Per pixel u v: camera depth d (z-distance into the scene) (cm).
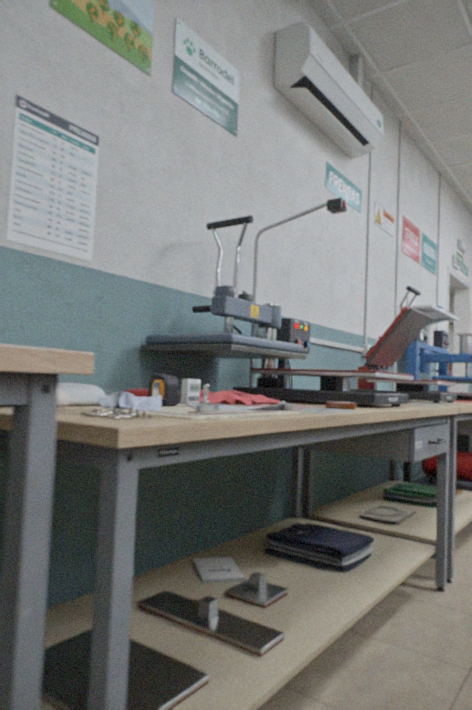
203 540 219.9
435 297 508.8
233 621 147.2
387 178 399.0
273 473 265.3
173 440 81.6
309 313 296.5
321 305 308.7
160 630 144.3
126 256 184.5
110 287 178.6
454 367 629.7
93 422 78.5
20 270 151.4
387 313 399.8
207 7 221.0
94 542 173.4
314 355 301.6
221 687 118.7
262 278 256.4
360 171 356.1
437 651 175.6
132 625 146.5
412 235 447.7
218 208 227.6
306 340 240.9
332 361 321.1
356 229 350.8
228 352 178.4
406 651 174.7
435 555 229.7
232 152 235.9
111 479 77.3
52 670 119.1
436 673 162.0
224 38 230.8
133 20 186.1
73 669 119.8
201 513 218.7
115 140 180.3
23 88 152.0
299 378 287.2
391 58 340.9
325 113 281.7
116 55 180.5
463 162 491.4
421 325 308.5
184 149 209.4
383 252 392.4
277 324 216.5
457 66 346.3
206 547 221.5
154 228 195.8
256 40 251.5
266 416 109.7
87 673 118.5
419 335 414.1
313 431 127.7
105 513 77.5
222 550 214.7
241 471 242.3
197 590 172.8
